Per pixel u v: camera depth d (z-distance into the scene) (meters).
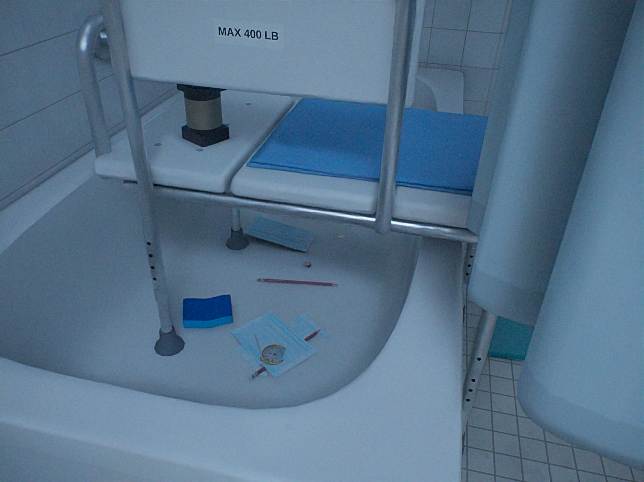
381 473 0.513
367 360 1.024
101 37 1.073
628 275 0.300
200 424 0.552
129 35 0.697
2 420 0.550
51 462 0.578
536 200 0.424
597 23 0.349
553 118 0.389
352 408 0.576
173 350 1.032
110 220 1.086
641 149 0.268
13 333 0.808
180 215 1.354
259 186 0.799
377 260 1.319
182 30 0.678
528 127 0.403
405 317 0.705
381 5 0.611
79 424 0.547
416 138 0.951
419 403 0.585
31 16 0.903
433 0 1.638
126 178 0.846
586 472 0.993
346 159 0.859
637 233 0.287
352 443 0.540
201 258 1.304
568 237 0.326
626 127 0.270
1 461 0.601
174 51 0.695
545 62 0.377
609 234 0.297
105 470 0.561
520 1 0.484
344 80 0.665
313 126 0.975
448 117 1.045
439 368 0.630
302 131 0.952
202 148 0.892
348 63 0.653
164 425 0.550
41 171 0.982
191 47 0.687
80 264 0.999
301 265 1.298
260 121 1.005
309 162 0.844
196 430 0.546
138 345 1.048
